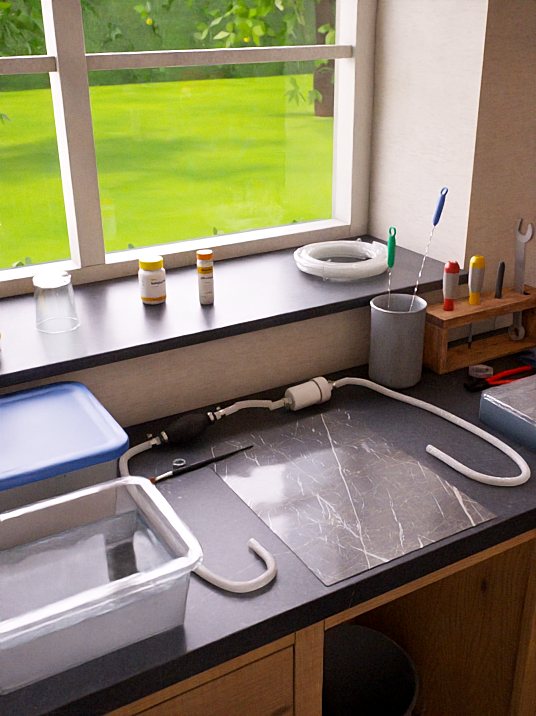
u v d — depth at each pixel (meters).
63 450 1.080
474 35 1.528
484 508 1.164
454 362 1.625
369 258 1.771
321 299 1.526
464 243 1.674
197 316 1.449
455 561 1.113
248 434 1.376
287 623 0.980
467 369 1.612
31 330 1.394
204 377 1.455
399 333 1.483
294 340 1.531
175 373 1.420
